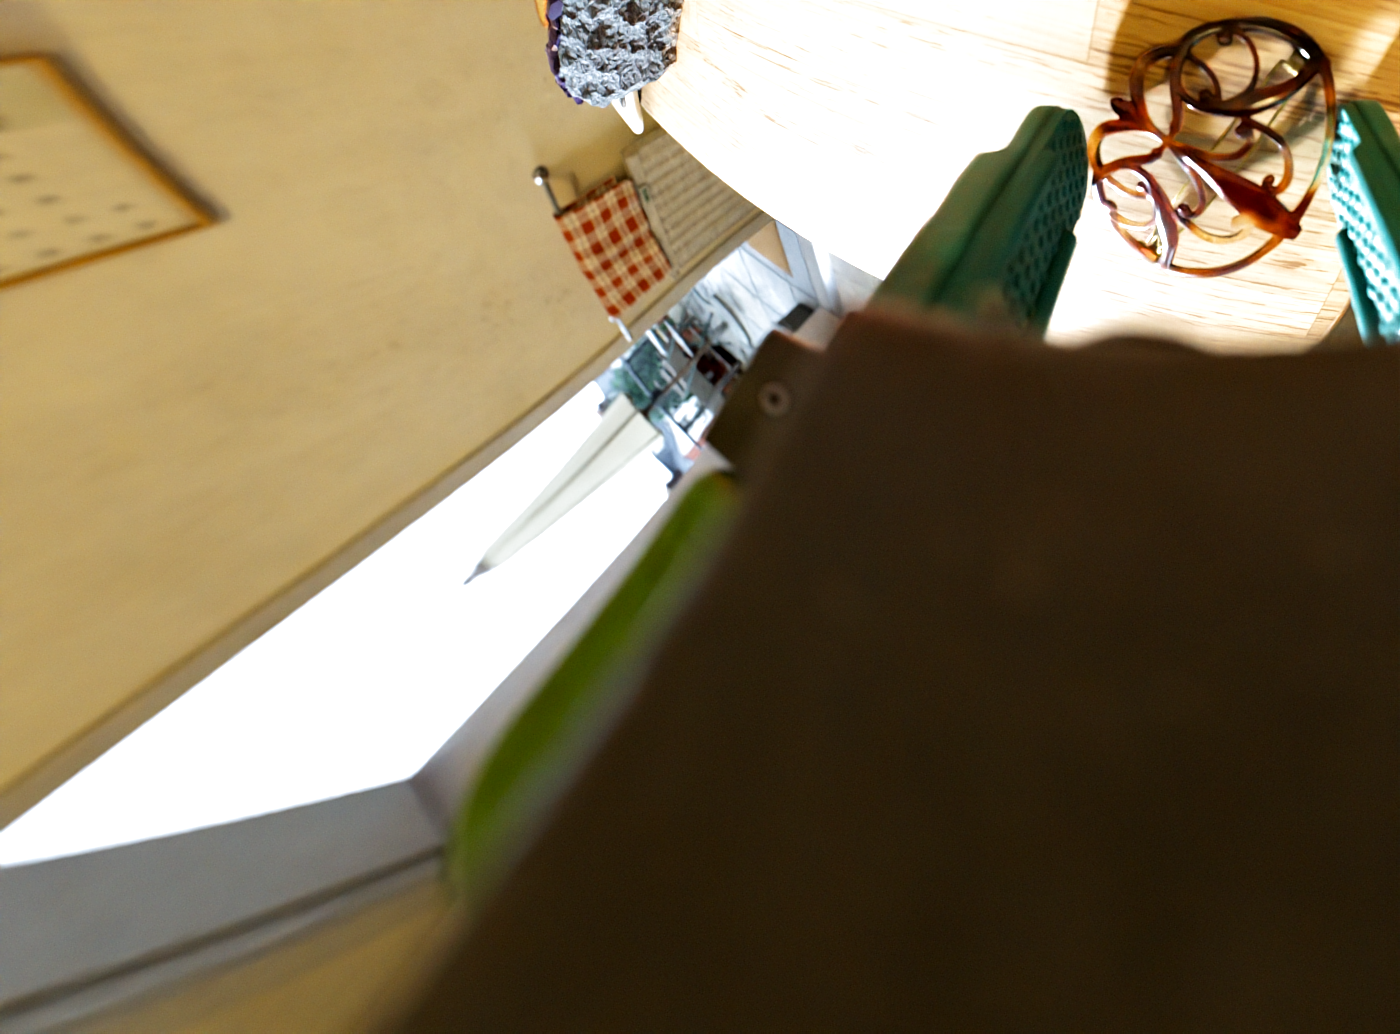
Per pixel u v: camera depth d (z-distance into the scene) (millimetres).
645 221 413
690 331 1924
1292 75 117
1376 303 72
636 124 124
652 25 102
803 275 1409
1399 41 114
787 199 141
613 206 320
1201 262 135
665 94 135
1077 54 118
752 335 1731
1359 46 115
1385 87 117
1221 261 134
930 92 123
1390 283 68
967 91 123
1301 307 139
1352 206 93
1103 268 137
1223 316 141
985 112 124
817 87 125
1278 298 138
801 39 121
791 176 138
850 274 1362
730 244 759
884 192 135
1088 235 134
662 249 460
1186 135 123
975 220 66
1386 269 68
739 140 136
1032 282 76
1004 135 126
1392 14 112
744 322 1696
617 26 77
